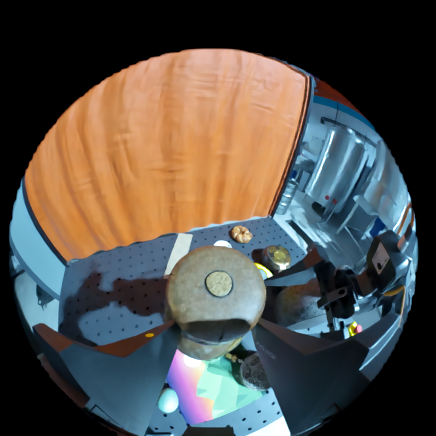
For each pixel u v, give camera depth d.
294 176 3.509
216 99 0.292
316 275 0.158
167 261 0.569
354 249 1.997
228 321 0.059
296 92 0.278
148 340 0.052
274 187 0.688
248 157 0.516
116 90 0.150
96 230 0.475
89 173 0.319
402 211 0.581
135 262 0.548
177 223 0.638
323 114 1.865
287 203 2.120
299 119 0.400
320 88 1.144
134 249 0.592
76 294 0.409
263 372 0.305
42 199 0.248
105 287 0.456
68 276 0.449
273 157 0.552
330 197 2.176
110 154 0.314
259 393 0.282
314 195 2.452
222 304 0.062
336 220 2.620
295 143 0.509
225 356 0.345
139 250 0.591
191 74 0.194
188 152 0.416
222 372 0.327
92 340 0.321
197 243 0.649
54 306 0.886
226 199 0.646
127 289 0.467
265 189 0.696
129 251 0.581
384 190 0.814
